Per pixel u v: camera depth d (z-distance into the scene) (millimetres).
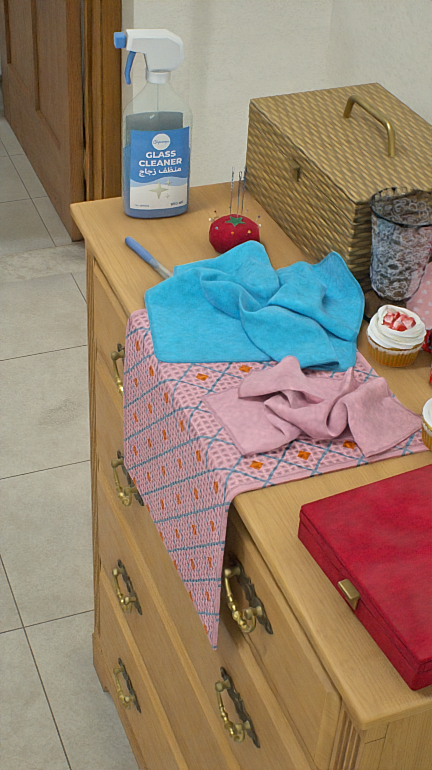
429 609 975
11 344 2964
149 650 1683
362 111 1537
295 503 1131
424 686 959
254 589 1169
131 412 1428
